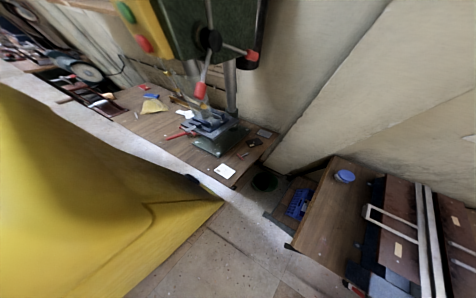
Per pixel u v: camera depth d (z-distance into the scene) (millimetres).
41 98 2124
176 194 384
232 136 749
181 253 984
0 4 1387
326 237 483
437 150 451
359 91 365
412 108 338
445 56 246
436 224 455
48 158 167
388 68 298
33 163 144
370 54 293
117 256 180
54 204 116
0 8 1527
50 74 1389
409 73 288
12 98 266
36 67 1145
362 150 619
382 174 669
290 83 513
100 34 911
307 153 769
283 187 1356
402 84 309
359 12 289
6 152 140
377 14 279
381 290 343
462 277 353
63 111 1947
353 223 518
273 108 678
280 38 403
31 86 2334
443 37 230
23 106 264
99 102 778
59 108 1986
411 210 459
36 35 1691
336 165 691
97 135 1682
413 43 252
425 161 507
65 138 252
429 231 420
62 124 312
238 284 896
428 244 401
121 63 1147
